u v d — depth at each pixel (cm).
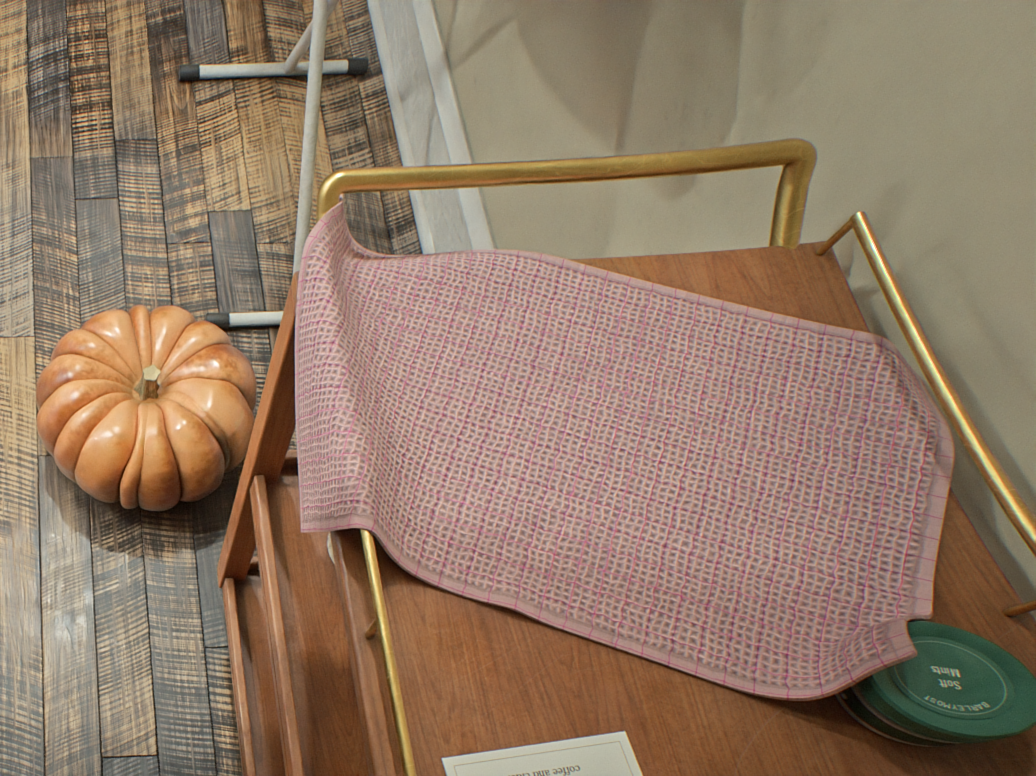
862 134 91.3
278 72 203.7
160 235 187.9
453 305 82.9
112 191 192.4
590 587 72.3
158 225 188.9
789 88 99.1
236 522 120.7
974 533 74.4
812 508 75.0
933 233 84.9
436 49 181.5
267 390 98.2
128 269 184.5
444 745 67.7
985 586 72.7
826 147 94.6
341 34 210.5
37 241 187.2
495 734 68.0
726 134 106.6
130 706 149.4
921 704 65.5
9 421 170.6
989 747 68.1
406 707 68.8
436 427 78.0
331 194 83.4
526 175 83.5
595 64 130.8
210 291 182.4
